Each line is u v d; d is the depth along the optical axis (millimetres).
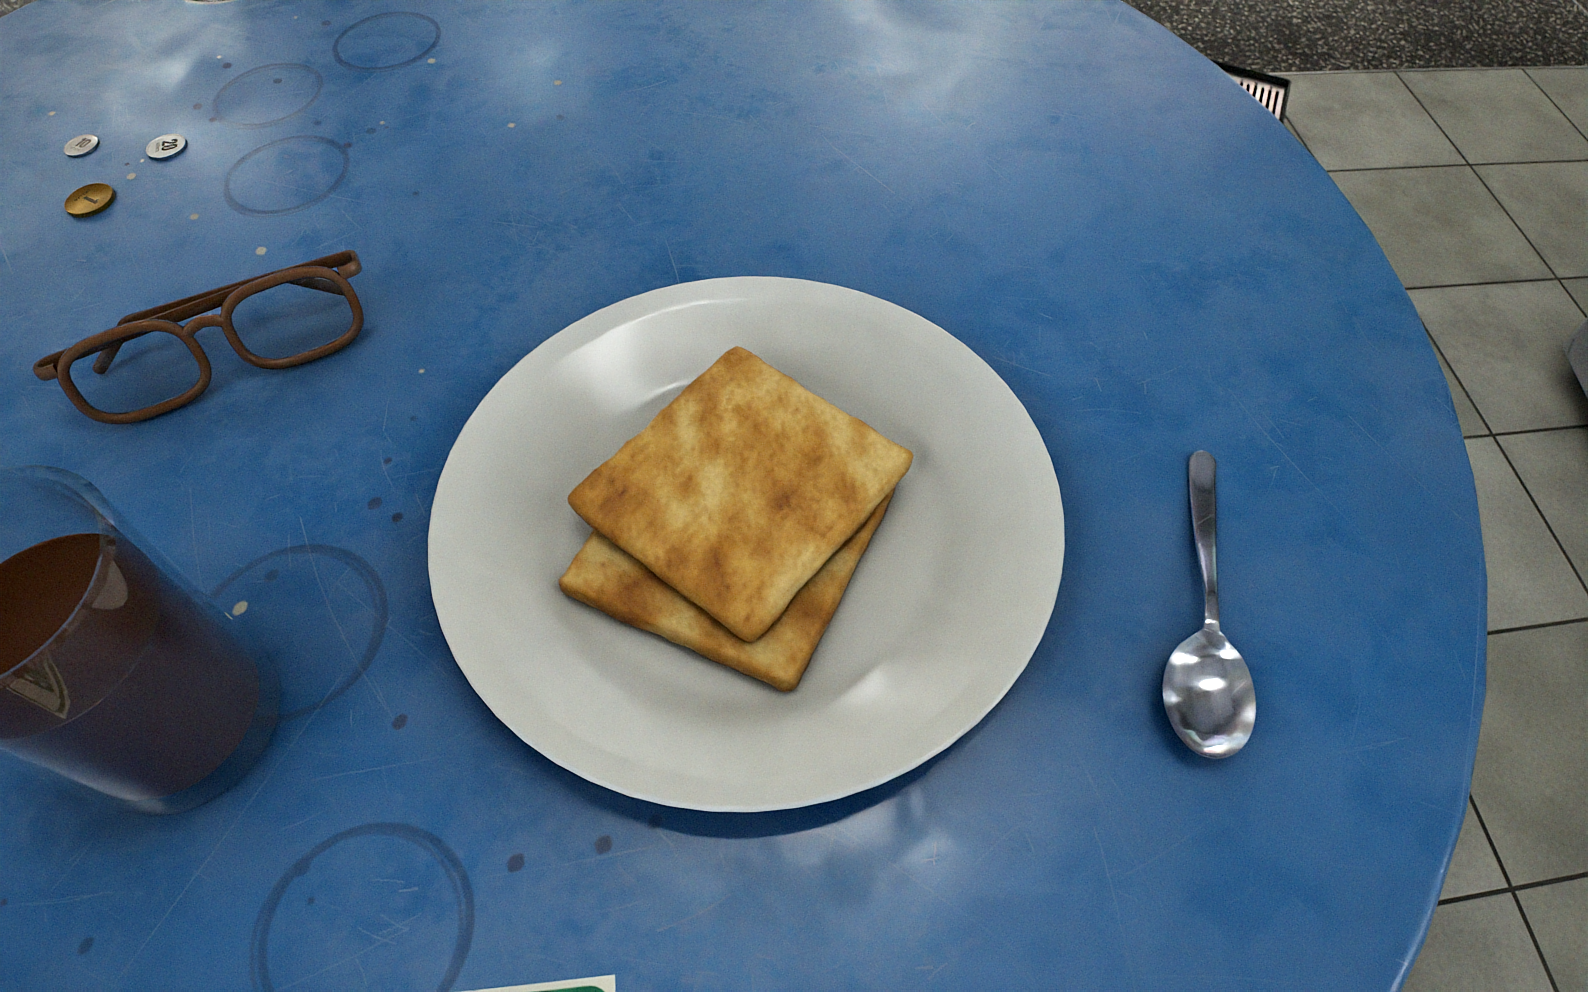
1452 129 1732
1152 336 422
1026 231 460
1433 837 302
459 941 286
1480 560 360
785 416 361
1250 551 362
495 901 293
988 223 462
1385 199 1615
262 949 284
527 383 378
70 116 515
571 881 296
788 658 320
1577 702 1110
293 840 302
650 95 519
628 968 283
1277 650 339
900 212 466
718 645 322
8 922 286
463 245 453
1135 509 372
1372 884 295
